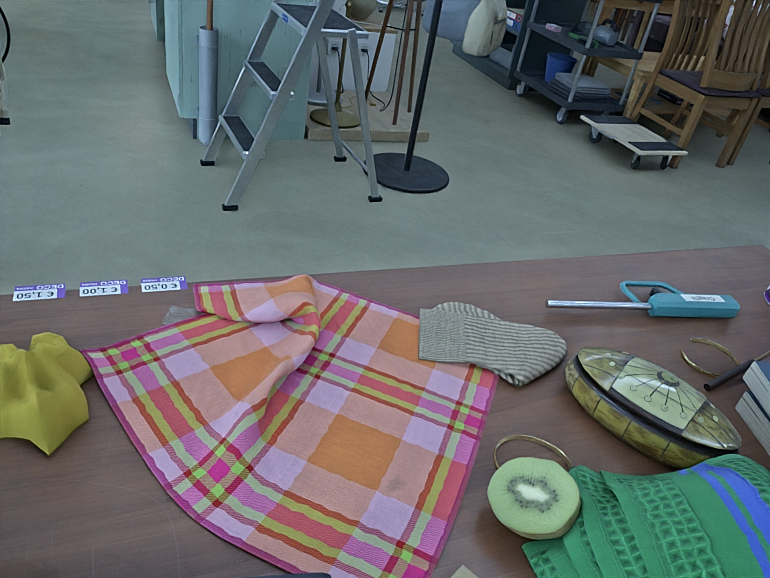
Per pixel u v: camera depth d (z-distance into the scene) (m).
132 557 0.372
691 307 0.683
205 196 2.558
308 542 0.395
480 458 0.478
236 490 0.416
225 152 2.942
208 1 2.604
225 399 0.485
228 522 0.399
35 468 0.412
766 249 0.879
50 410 0.421
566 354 0.605
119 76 3.575
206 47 2.709
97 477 0.413
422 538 0.411
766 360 0.649
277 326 0.568
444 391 0.533
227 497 0.412
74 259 2.064
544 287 0.701
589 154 3.715
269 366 0.519
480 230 2.686
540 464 0.427
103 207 2.363
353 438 0.472
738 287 0.773
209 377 0.502
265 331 0.560
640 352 0.626
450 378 0.548
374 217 2.634
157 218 2.358
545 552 0.404
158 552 0.377
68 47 3.863
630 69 4.103
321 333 0.570
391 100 3.786
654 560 0.359
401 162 3.113
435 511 0.430
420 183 2.939
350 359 0.546
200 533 0.392
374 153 3.214
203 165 2.786
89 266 2.045
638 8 4.631
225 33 2.797
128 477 0.417
